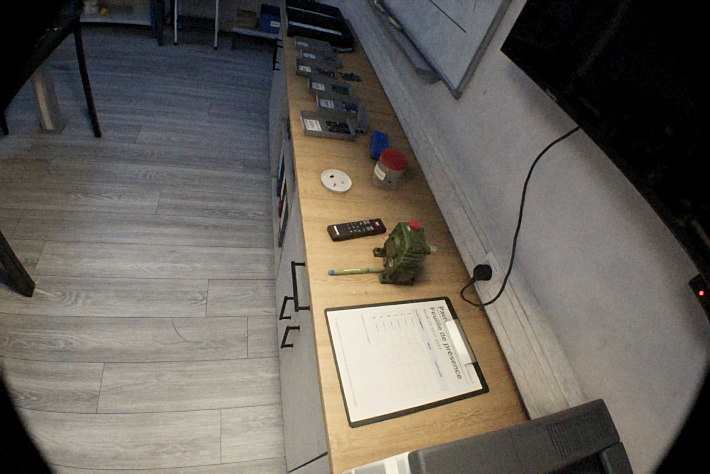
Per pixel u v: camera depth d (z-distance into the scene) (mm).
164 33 2871
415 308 742
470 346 721
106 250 1426
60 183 1557
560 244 615
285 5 1695
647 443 421
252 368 1317
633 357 469
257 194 1922
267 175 2047
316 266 738
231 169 1988
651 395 432
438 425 594
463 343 708
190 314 1375
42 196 1477
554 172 631
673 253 421
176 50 2719
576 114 494
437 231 938
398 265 720
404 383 623
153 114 2099
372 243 833
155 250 1506
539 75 562
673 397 397
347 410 563
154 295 1375
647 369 444
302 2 1835
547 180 647
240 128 2264
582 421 392
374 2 1443
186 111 2215
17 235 1312
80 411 1022
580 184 576
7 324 1082
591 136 470
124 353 1195
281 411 1249
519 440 353
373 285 752
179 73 2496
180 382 1200
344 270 741
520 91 713
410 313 729
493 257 722
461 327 736
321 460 645
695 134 324
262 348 1380
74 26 1294
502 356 733
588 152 559
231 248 1641
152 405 1120
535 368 599
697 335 376
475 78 862
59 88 2001
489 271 723
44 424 943
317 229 808
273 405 1254
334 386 586
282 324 1236
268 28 2961
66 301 1232
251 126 2315
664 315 428
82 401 1044
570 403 526
